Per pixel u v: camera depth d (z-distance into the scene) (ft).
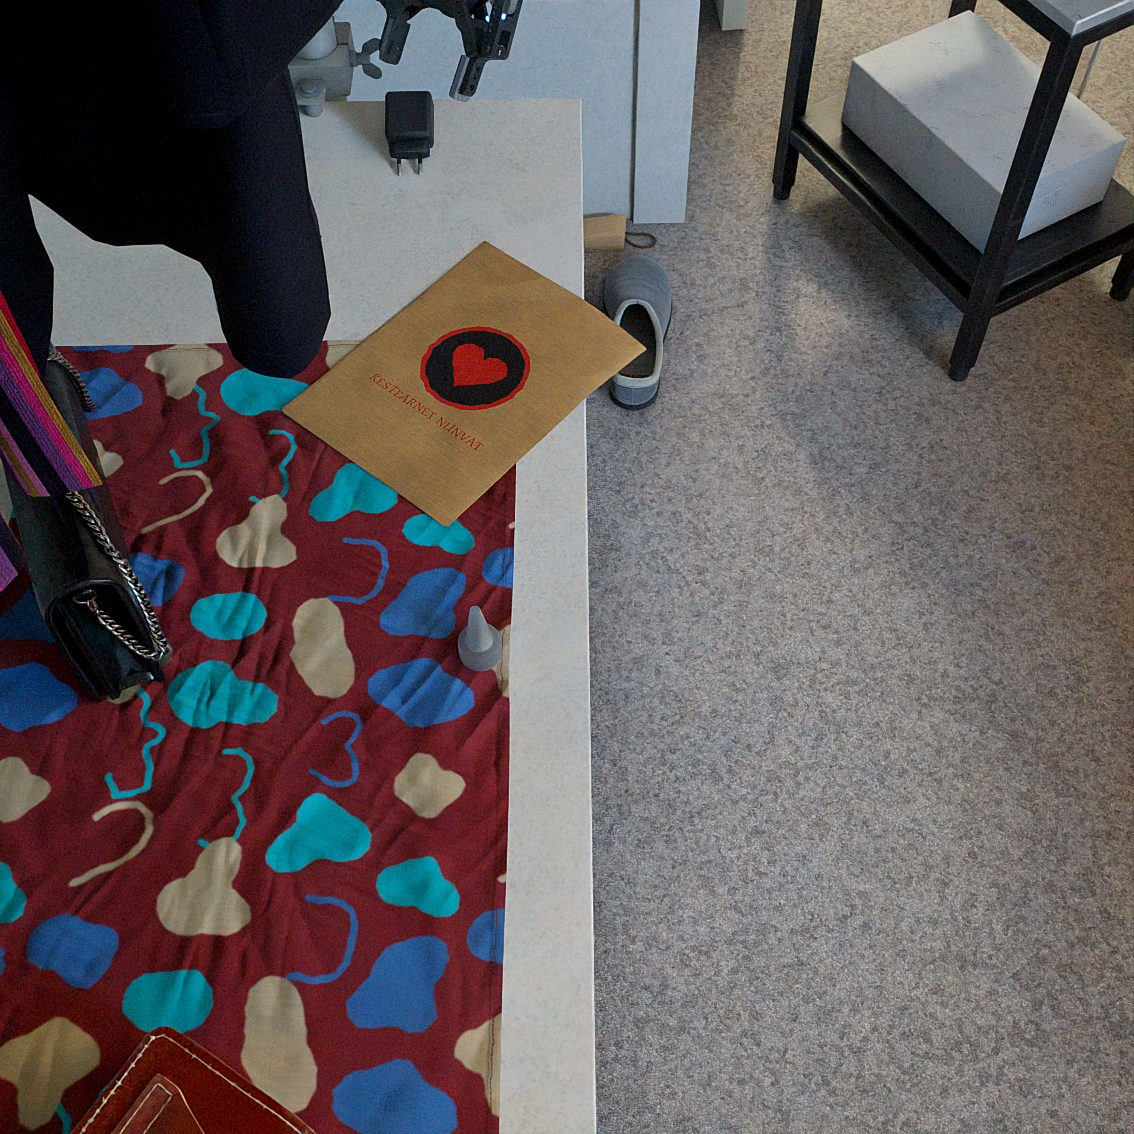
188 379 3.729
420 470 3.545
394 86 6.063
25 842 3.014
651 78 5.996
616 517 5.741
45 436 1.623
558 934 2.887
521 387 3.692
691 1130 4.432
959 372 6.037
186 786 3.080
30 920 2.919
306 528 3.457
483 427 3.619
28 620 3.322
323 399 3.678
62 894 2.949
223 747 3.130
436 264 3.955
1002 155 5.687
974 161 5.671
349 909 2.920
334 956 2.866
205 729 3.156
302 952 2.872
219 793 3.069
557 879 2.951
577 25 5.816
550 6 5.742
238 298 1.861
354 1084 2.727
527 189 4.119
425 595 3.343
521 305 3.858
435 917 2.908
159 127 1.880
